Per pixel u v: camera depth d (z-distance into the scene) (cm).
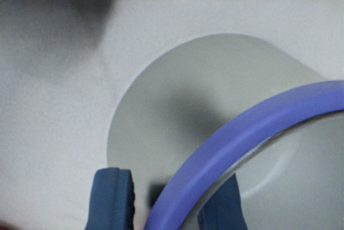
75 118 16.7
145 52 16.4
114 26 15.1
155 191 13.2
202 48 15.6
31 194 17.8
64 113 16.4
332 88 11.2
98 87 16.4
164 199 11.2
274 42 18.8
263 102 11.1
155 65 15.9
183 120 13.3
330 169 20.6
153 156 13.7
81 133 17.3
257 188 23.7
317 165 21.4
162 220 11.1
